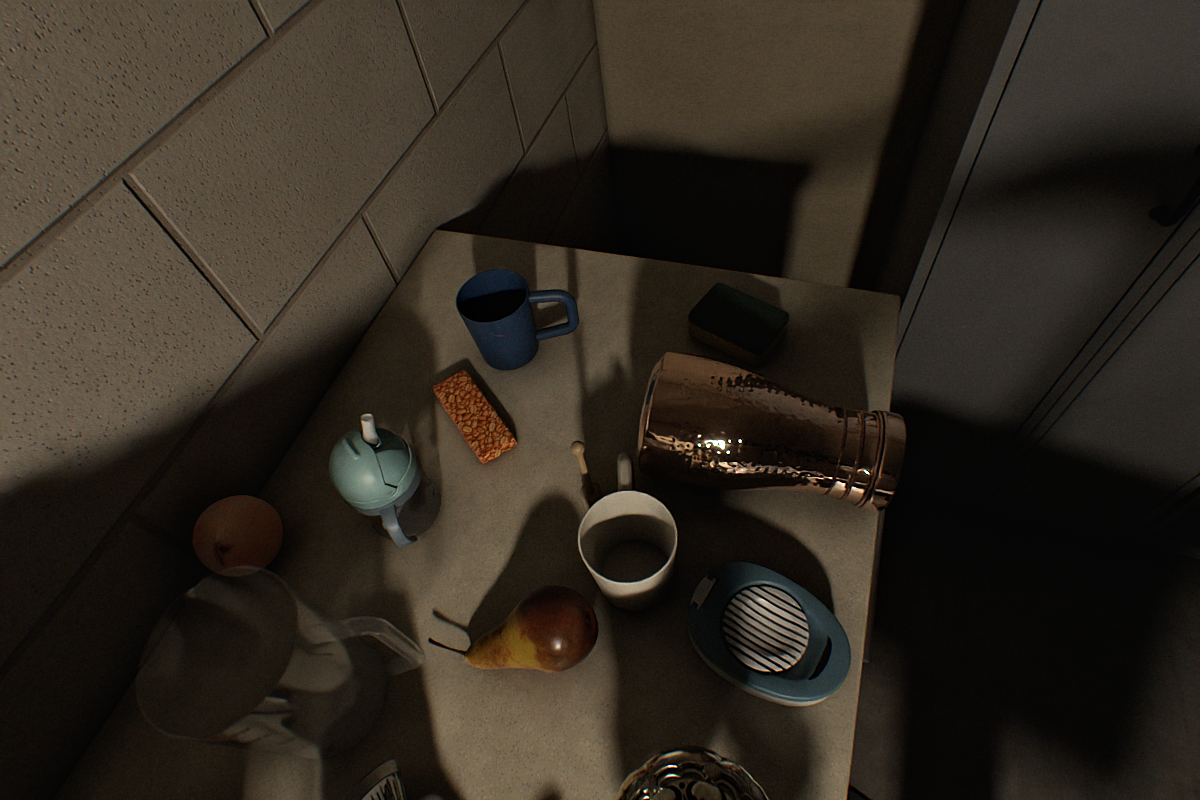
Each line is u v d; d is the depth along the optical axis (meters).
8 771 0.505
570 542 0.610
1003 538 1.433
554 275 0.823
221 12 0.546
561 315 0.781
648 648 0.545
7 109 0.421
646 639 0.549
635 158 1.549
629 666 0.539
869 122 1.286
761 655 0.504
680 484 0.630
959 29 1.044
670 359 0.571
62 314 0.475
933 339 1.095
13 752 0.505
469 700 0.540
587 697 0.529
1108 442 1.152
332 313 0.750
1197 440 1.079
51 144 0.447
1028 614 1.336
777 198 1.505
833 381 0.674
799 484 0.554
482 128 0.981
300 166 0.660
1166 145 0.739
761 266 1.691
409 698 0.547
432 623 0.583
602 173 1.531
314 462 0.704
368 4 0.705
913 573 1.416
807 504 0.600
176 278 0.555
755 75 1.288
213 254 0.585
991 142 0.801
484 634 0.545
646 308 0.769
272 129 0.619
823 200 1.467
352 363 0.782
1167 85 0.693
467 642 0.568
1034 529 1.435
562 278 0.818
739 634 0.517
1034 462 1.264
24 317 0.453
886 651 1.333
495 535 0.625
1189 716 1.198
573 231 1.427
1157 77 0.690
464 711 0.535
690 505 0.616
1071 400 1.101
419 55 0.805
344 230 0.741
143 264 0.525
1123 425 1.107
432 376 0.752
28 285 0.451
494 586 0.595
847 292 0.742
